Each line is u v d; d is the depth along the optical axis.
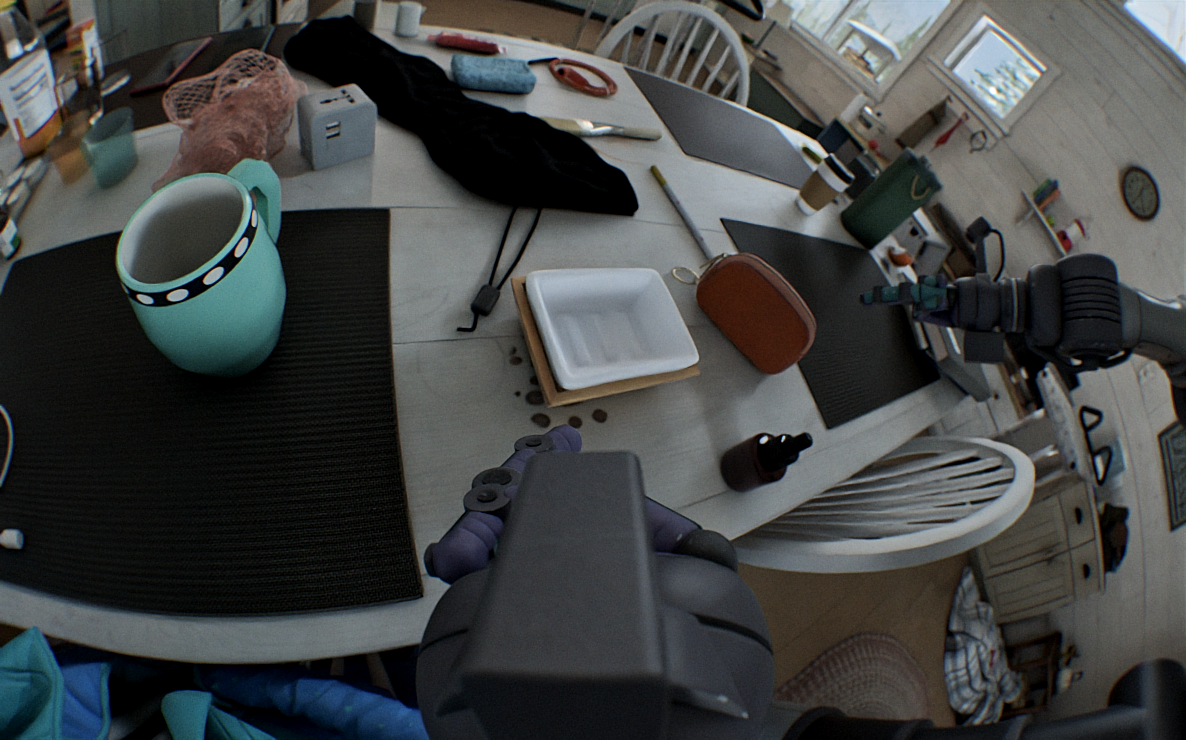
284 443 0.202
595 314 0.307
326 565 0.183
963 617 1.324
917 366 0.565
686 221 0.460
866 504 0.489
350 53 0.366
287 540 0.180
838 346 0.473
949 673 1.157
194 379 0.191
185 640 0.124
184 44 0.297
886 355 0.525
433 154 0.349
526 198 0.359
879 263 0.710
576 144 0.397
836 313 0.512
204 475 0.172
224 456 0.183
